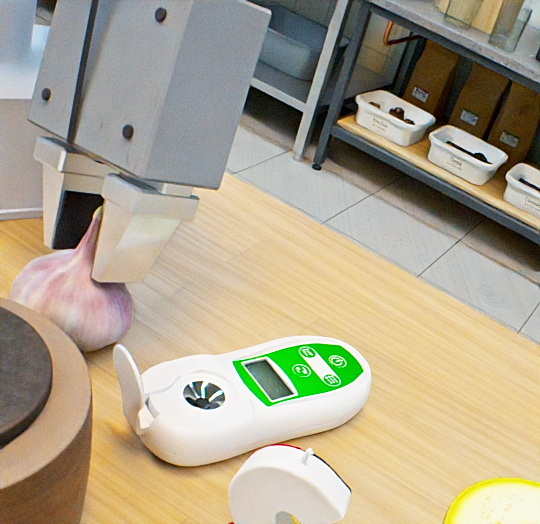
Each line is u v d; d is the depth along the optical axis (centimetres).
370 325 48.0
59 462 24.9
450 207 276.4
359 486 37.0
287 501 26.5
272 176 247.5
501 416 45.4
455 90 298.9
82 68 33.4
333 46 240.8
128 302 37.2
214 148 34.3
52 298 34.4
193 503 32.7
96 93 33.4
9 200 42.8
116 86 32.7
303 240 53.2
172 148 32.5
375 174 276.3
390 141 256.8
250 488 26.5
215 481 34.1
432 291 53.9
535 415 46.7
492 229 274.3
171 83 31.1
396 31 298.0
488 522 31.0
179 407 33.8
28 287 34.7
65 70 34.8
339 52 277.6
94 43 33.6
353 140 252.9
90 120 33.6
